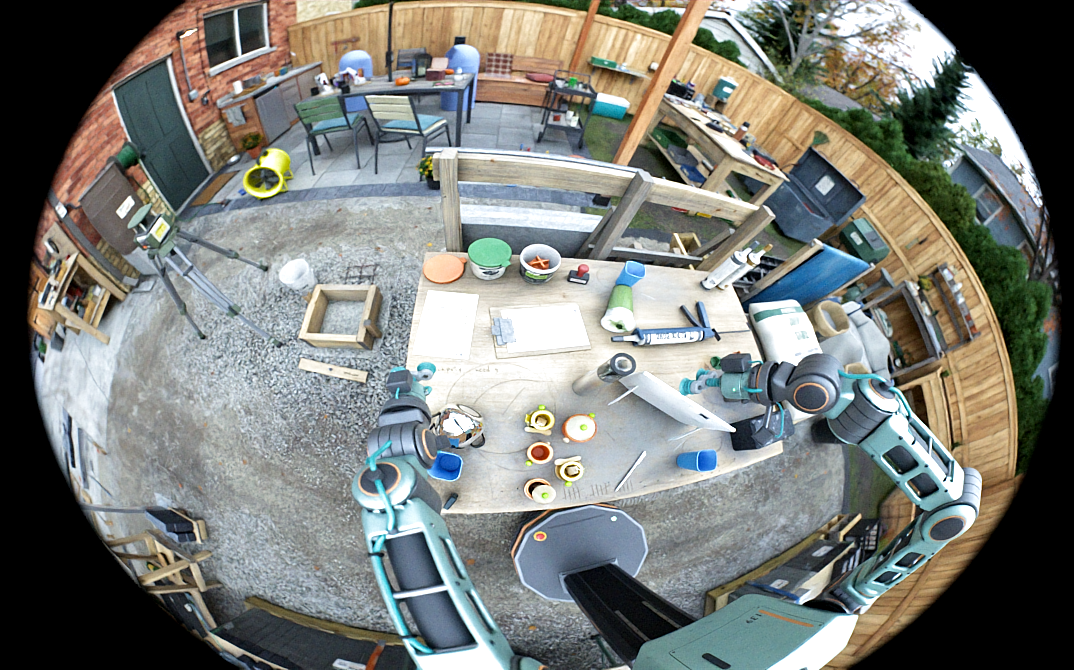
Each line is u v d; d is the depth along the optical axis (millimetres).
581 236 1155
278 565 630
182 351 1041
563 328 810
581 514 964
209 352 1116
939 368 1411
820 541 971
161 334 1010
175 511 444
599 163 788
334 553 799
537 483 576
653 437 696
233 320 1265
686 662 123
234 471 845
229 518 672
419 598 123
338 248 1680
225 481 789
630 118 4023
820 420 1592
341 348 1360
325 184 1985
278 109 2056
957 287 1225
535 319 808
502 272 847
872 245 2224
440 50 2734
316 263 1591
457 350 725
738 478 1361
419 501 209
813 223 2574
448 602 126
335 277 1572
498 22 2386
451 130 2735
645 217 2409
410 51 2591
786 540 1119
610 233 938
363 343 1302
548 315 822
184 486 627
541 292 865
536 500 529
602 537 917
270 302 1390
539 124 3148
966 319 1099
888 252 2191
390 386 368
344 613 577
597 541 905
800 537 1127
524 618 786
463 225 1041
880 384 190
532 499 570
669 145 2783
